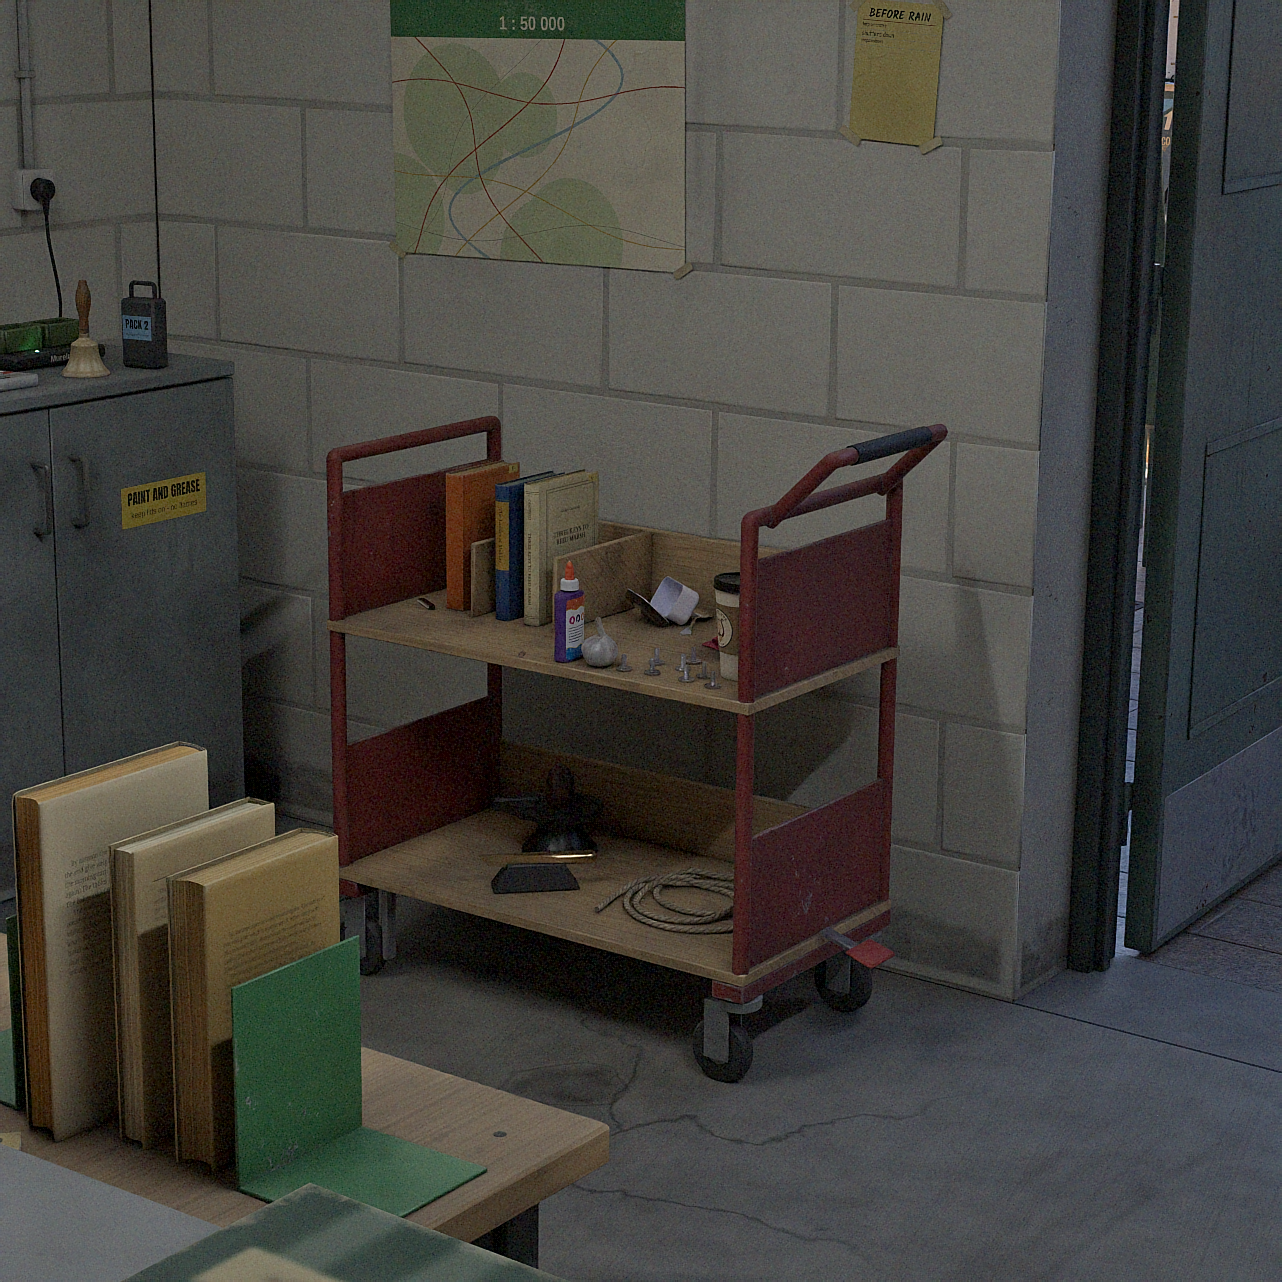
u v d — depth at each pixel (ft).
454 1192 5.782
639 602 13.953
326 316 16.225
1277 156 14.767
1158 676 14.590
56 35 16.012
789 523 14.576
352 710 16.742
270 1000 5.757
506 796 14.784
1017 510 13.747
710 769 15.221
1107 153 13.728
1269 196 14.757
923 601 14.182
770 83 14.103
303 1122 5.908
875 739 14.528
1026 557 13.769
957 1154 12.548
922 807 14.440
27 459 14.534
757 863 12.981
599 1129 6.102
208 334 16.825
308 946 5.990
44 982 5.952
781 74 14.054
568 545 14.110
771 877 13.107
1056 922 14.646
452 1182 5.806
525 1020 14.044
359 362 16.153
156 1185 5.799
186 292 16.864
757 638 12.669
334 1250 1.237
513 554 14.056
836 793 14.745
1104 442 14.071
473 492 14.220
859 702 14.546
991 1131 12.795
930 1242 11.697
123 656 15.337
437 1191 5.763
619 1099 13.102
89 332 16.583
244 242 16.496
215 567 15.828
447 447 15.877
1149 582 14.508
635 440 15.070
